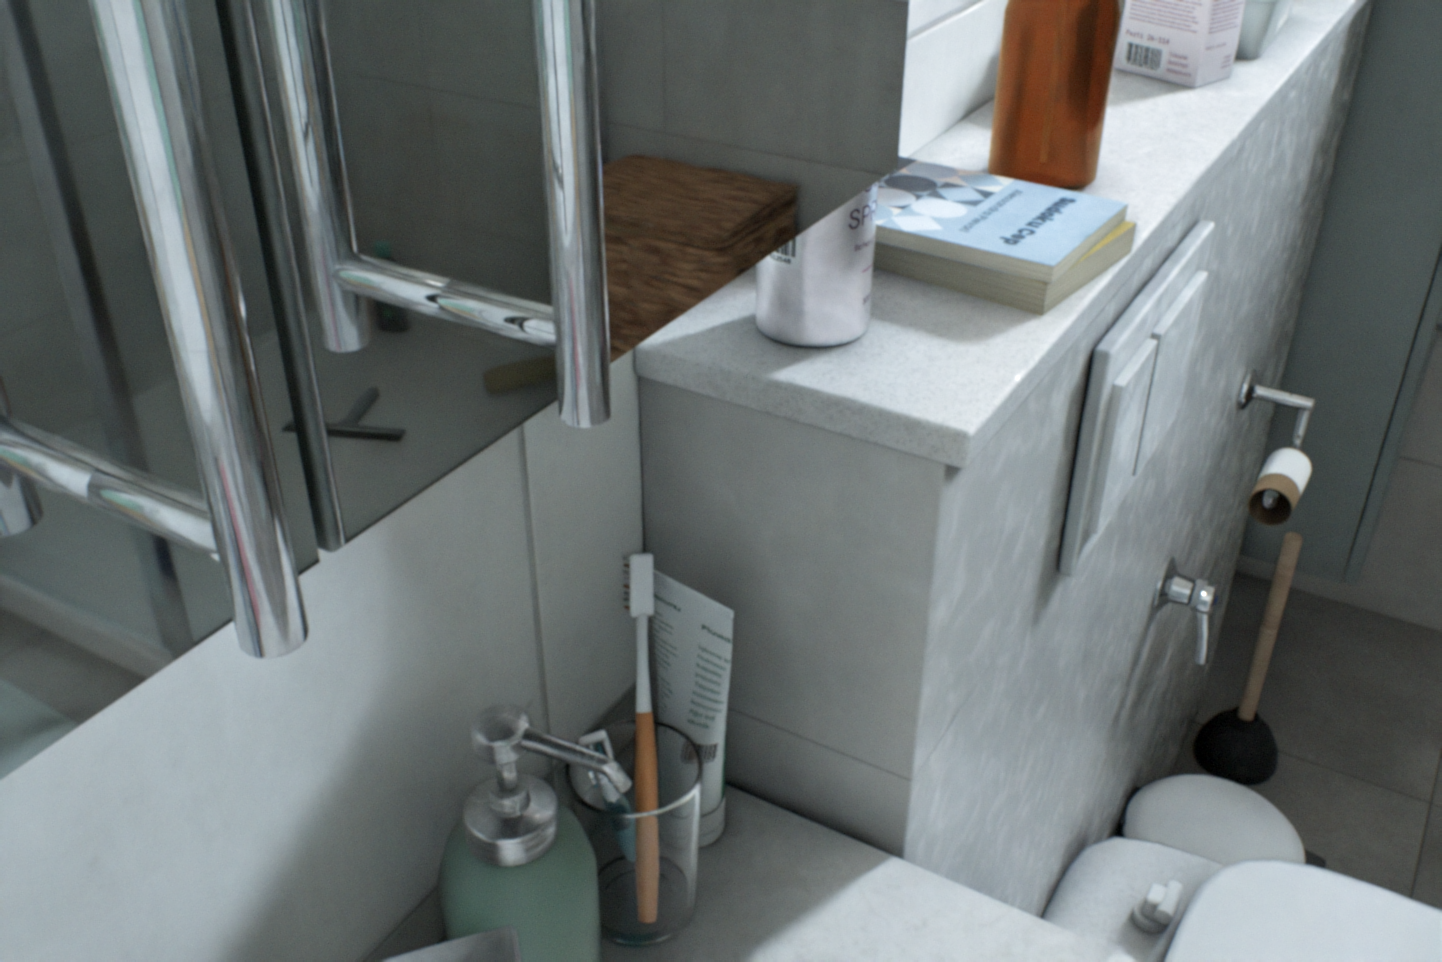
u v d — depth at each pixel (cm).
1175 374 97.9
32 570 23.4
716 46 38.0
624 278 37.1
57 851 45.8
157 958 51.3
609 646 75.5
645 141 36.2
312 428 28.6
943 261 73.6
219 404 20.7
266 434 21.6
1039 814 111.0
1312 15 127.4
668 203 38.0
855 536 67.3
